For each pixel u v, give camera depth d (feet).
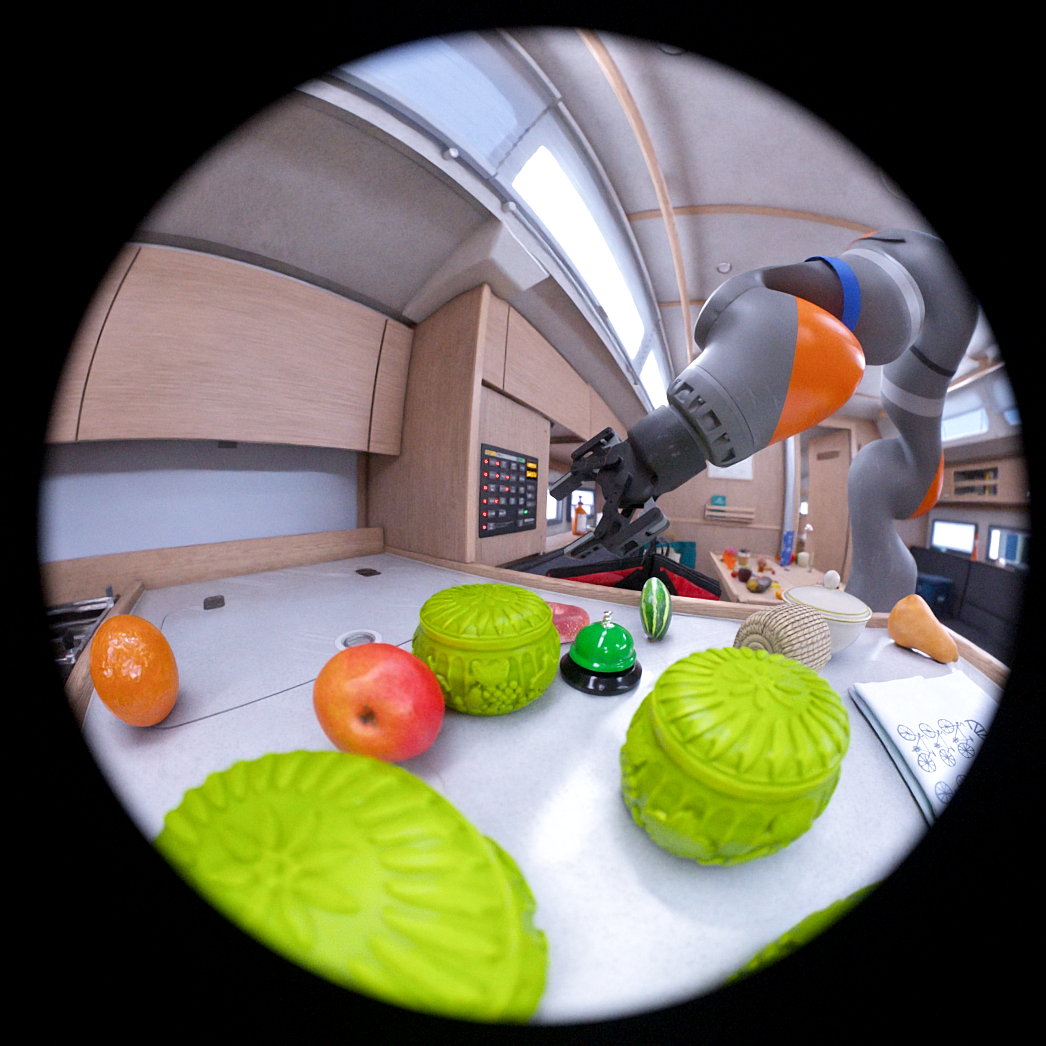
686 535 7.505
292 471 1.708
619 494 0.830
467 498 1.719
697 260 2.112
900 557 0.802
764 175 0.654
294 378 1.208
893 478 0.820
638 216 1.677
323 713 0.293
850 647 0.604
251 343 0.898
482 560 2.027
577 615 0.991
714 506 6.868
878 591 0.913
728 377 0.568
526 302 2.029
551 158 0.906
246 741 0.283
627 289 2.499
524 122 0.594
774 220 1.089
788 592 0.759
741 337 0.524
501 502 2.140
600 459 0.941
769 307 0.443
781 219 1.030
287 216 0.571
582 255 1.737
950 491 1.910
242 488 1.356
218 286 0.565
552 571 1.566
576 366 3.281
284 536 1.471
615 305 2.459
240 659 0.517
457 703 0.517
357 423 1.674
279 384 1.133
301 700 0.469
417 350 1.924
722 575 3.878
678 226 1.687
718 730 0.234
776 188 0.718
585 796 0.345
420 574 1.687
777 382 0.494
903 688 0.255
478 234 1.227
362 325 1.520
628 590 1.321
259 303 0.842
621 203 1.560
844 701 0.384
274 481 1.583
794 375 0.461
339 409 1.533
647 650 0.864
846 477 4.985
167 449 0.792
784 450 5.856
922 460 0.591
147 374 0.393
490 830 0.274
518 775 0.395
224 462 1.205
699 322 0.644
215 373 0.763
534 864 0.217
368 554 2.099
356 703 0.315
